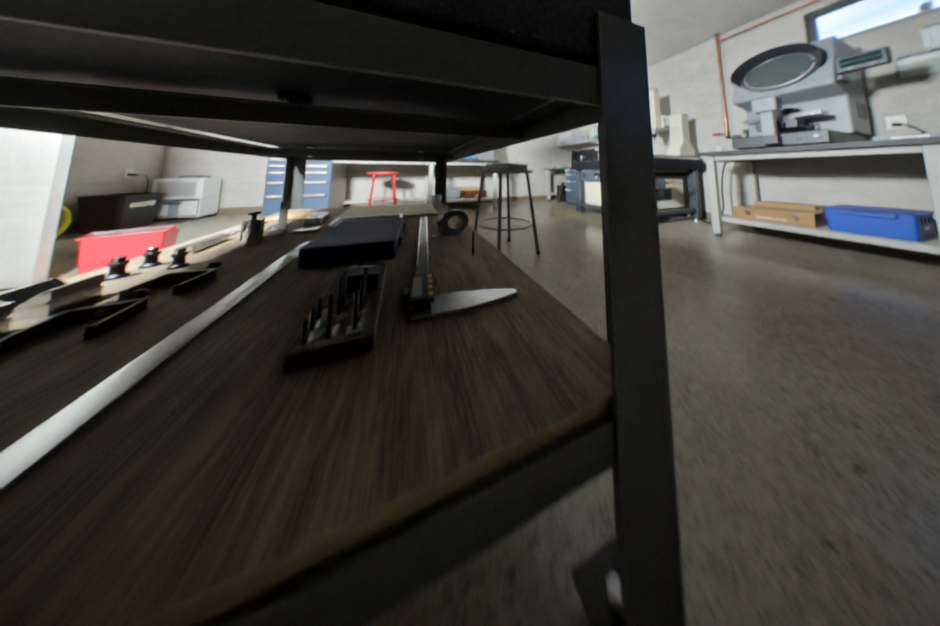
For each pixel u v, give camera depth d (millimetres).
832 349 609
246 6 141
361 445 181
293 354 249
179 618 113
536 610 244
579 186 2633
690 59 2542
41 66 288
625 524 199
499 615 241
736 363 563
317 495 153
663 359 235
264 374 245
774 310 782
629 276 229
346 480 161
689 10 1959
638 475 210
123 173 2051
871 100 1533
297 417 202
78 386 230
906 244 1085
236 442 183
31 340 293
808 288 933
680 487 340
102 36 224
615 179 234
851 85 1438
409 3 182
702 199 2384
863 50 1568
